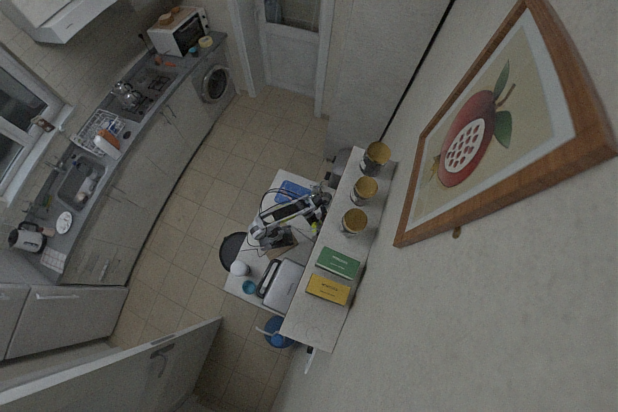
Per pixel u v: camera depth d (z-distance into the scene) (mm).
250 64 2256
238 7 1607
